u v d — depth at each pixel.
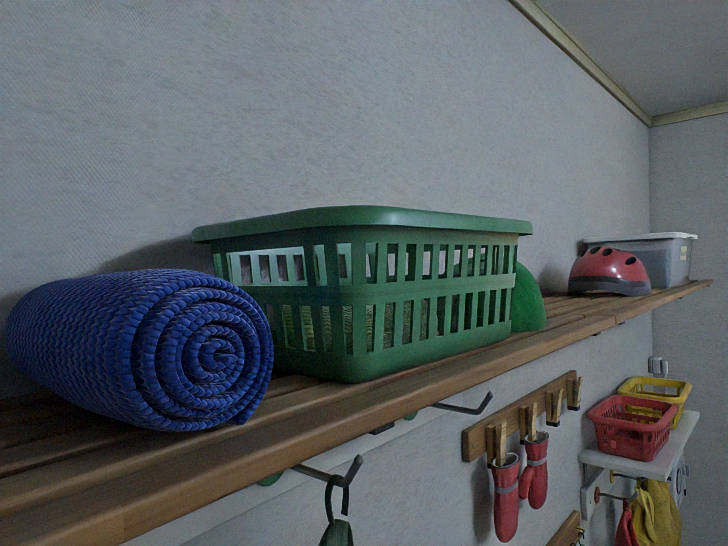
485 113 1.026
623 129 1.913
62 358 0.272
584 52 1.487
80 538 0.183
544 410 1.214
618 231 1.848
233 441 0.260
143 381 0.236
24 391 0.399
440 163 0.888
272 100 0.594
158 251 0.483
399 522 0.780
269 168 0.589
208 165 0.526
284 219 0.363
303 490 0.625
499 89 1.078
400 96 0.796
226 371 0.257
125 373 0.232
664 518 1.716
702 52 1.566
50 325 0.289
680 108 2.140
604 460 1.406
